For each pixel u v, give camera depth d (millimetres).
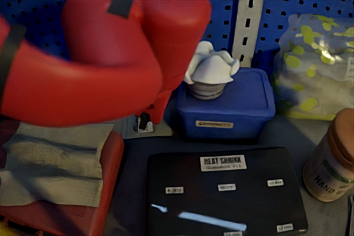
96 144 464
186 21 207
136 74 171
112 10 187
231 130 497
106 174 432
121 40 180
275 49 549
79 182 401
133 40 186
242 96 470
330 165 366
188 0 210
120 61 173
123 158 520
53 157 434
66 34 197
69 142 470
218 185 418
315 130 553
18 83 119
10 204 377
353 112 362
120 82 162
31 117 143
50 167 433
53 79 128
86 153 429
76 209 385
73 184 395
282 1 444
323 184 398
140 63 178
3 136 488
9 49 106
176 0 207
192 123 488
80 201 387
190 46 244
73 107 151
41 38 532
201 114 450
